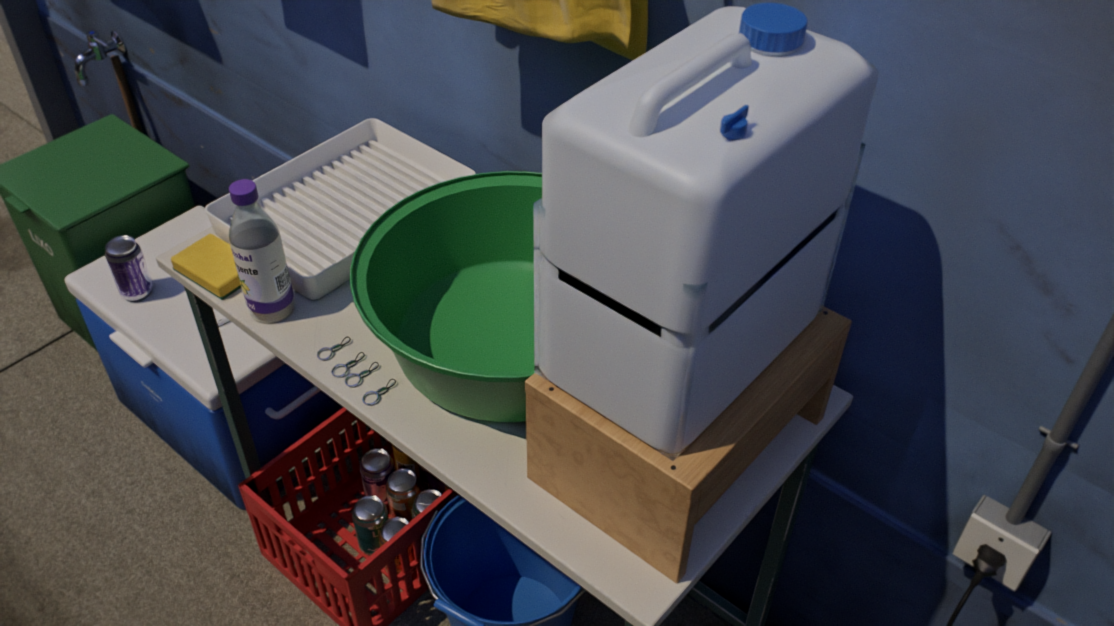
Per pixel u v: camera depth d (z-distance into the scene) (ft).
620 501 3.539
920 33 3.327
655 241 2.751
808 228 3.203
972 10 3.171
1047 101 3.162
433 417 4.149
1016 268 3.542
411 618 6.082
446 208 4.592
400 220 4.434
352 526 6.555
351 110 5.923
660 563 3.578
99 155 7.190
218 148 7.357
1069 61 3.054
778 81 2.919
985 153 3.394
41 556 6.382
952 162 3.494
